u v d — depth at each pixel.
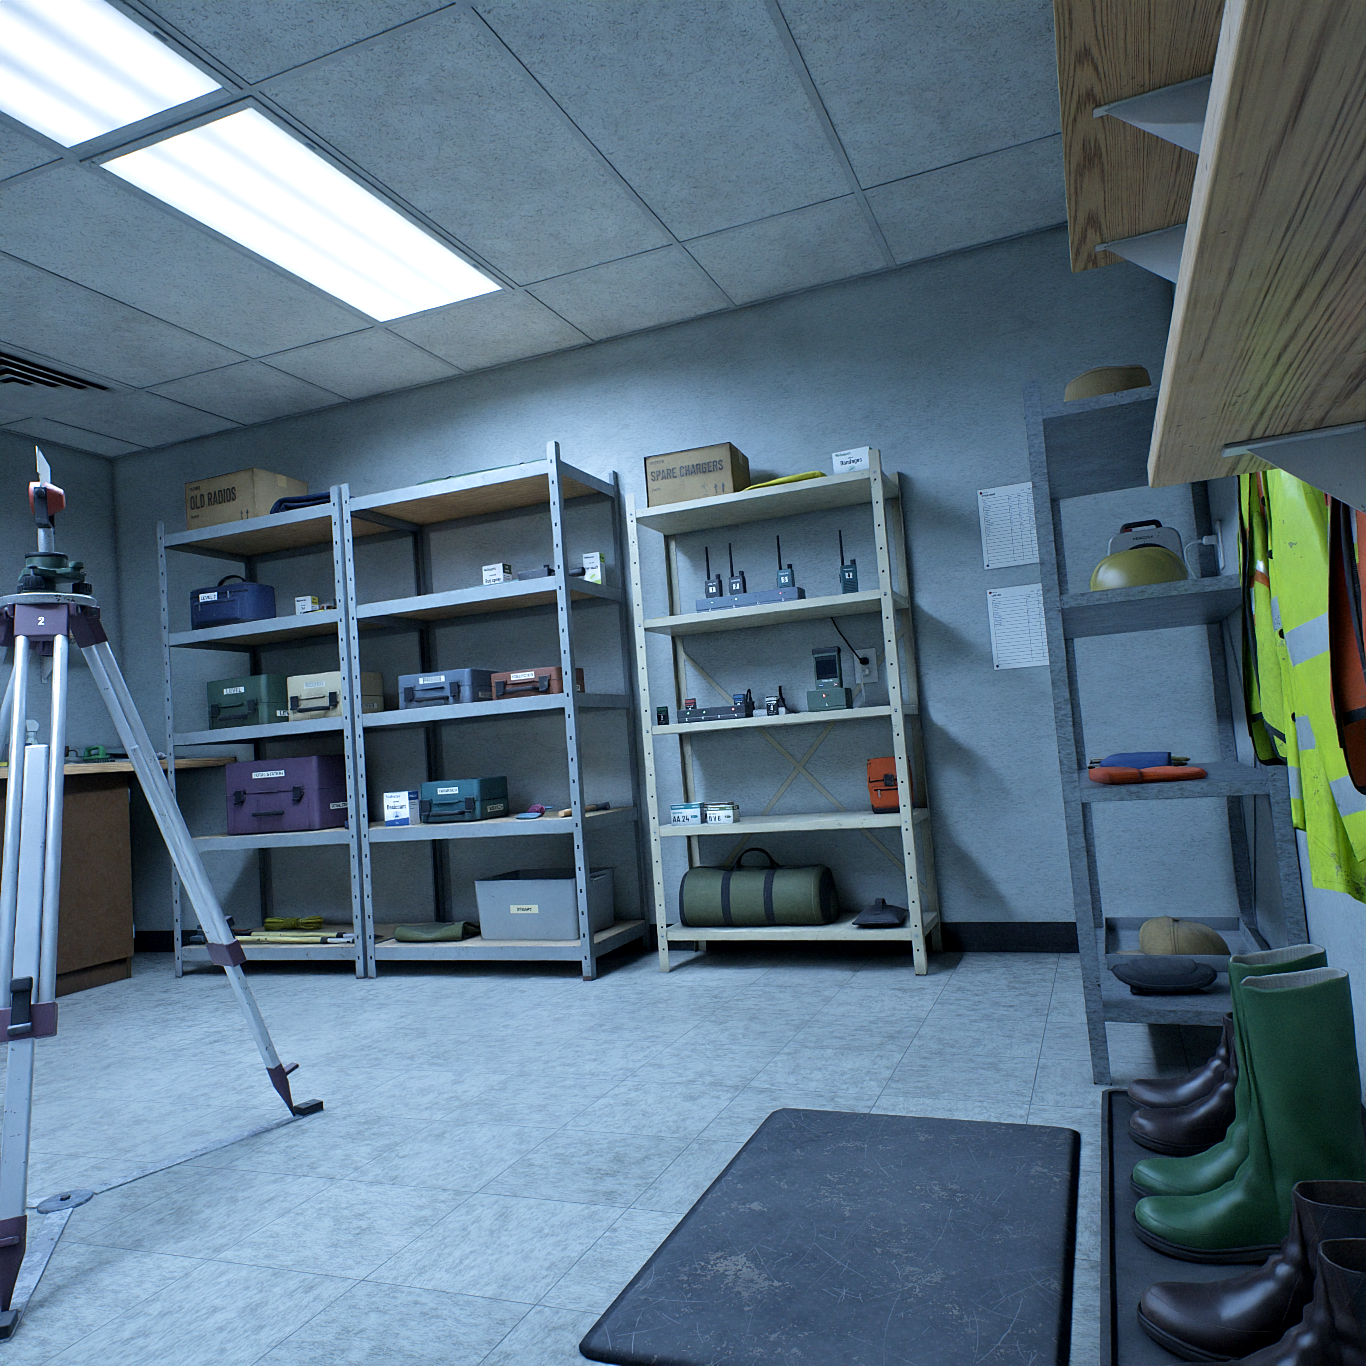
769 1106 2.187
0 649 2.037
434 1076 2.589
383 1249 1.681
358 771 3.937
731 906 3.543
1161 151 1.699
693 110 2.725
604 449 4.145
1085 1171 1.770
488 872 4.288
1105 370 2.353
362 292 3.583
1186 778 2.218
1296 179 0.348
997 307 3.581
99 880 4.225
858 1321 1.346
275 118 2.623
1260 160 0.334
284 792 4.169
